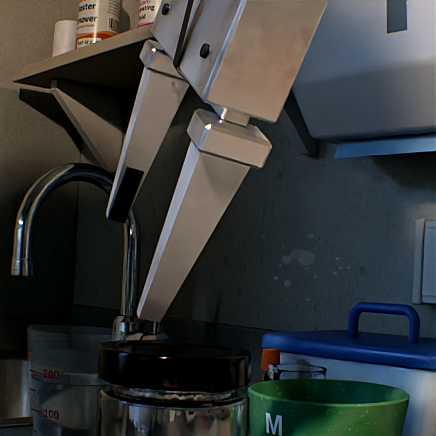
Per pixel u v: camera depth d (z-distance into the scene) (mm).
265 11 296
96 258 1293
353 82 763
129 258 1004
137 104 415
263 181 1022
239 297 1039
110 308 1254
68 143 1333
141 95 411
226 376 344
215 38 309
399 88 730
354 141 821
